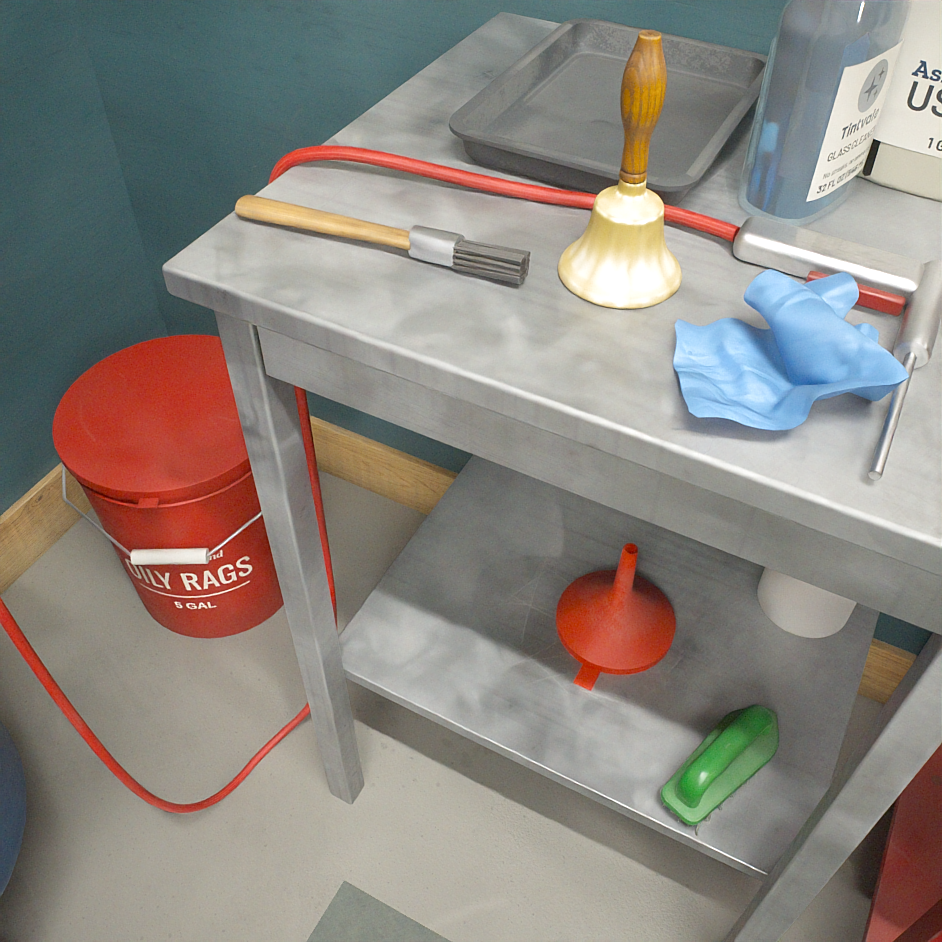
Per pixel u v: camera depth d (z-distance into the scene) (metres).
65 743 1.311
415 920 1.150
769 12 0.832
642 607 1.051
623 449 0.531
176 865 1.194
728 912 1.155
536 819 1.239
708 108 0.784
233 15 1.124
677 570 1.151
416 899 1.167
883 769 0.640
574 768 0.973
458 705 1.024
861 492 0.489
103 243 1.440
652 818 0.936
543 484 1.250
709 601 1.119
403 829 1.230
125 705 1.353
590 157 0.724
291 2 1.072
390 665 1.059
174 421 1.233
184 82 1.236
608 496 0.599
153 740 1.316
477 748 1.310
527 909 1.159
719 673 1.051
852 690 1.035
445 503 1.226
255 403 0.720
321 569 0.904
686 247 0.645
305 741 1.316
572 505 1.224
